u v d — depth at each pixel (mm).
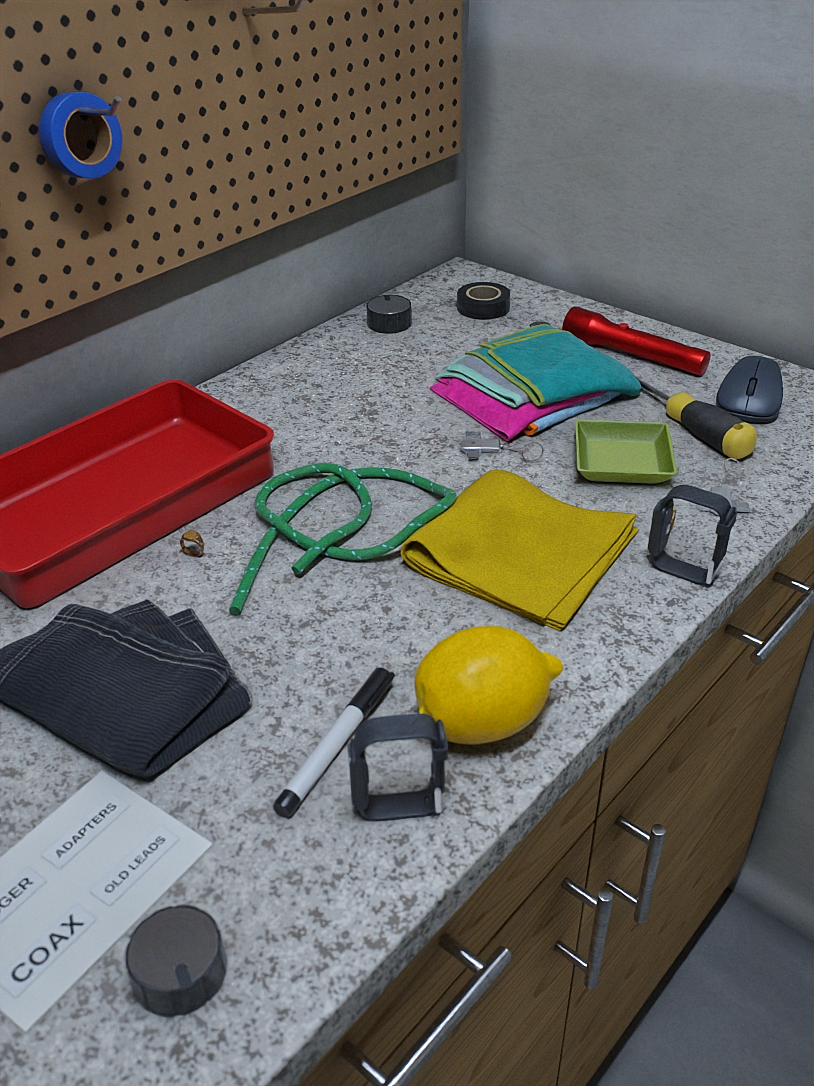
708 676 950
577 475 934
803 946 1534
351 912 592
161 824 641
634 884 1056
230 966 568
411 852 623
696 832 1186
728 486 915
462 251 1341
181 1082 520
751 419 990
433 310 1207
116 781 669
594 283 1234
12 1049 535
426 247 1282
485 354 1043
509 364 1018
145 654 723
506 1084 983
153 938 556
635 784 908
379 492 919
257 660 755
